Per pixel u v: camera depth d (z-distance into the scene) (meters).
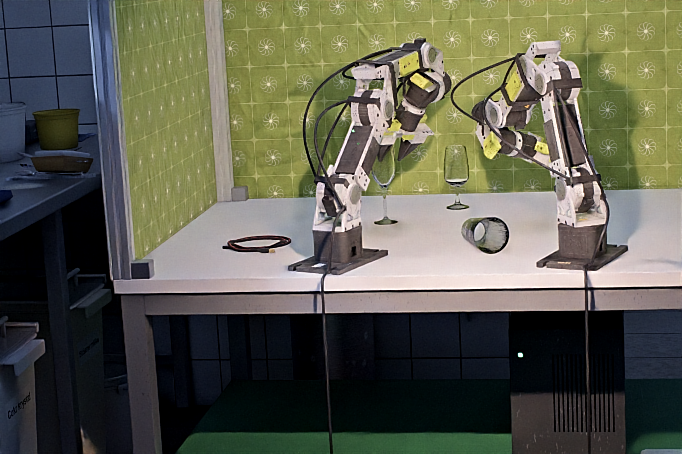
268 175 3.914
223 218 3.662
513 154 3.307
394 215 3.581
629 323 5.239
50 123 3.974
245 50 3.857
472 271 2.928
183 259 3.191
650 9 3.674
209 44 3.829
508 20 3.735
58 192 3.266
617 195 3.695
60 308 3.353
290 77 3.852
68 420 3.405
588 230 2.928
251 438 3.491
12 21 4.390
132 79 3.183
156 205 3.344
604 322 3.233
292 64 3.845
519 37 3.739
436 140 3.824
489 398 3.701
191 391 4.535
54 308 3.355
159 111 3.384
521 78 3.068
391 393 3.785
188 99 3.640
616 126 3.744
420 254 3.114
